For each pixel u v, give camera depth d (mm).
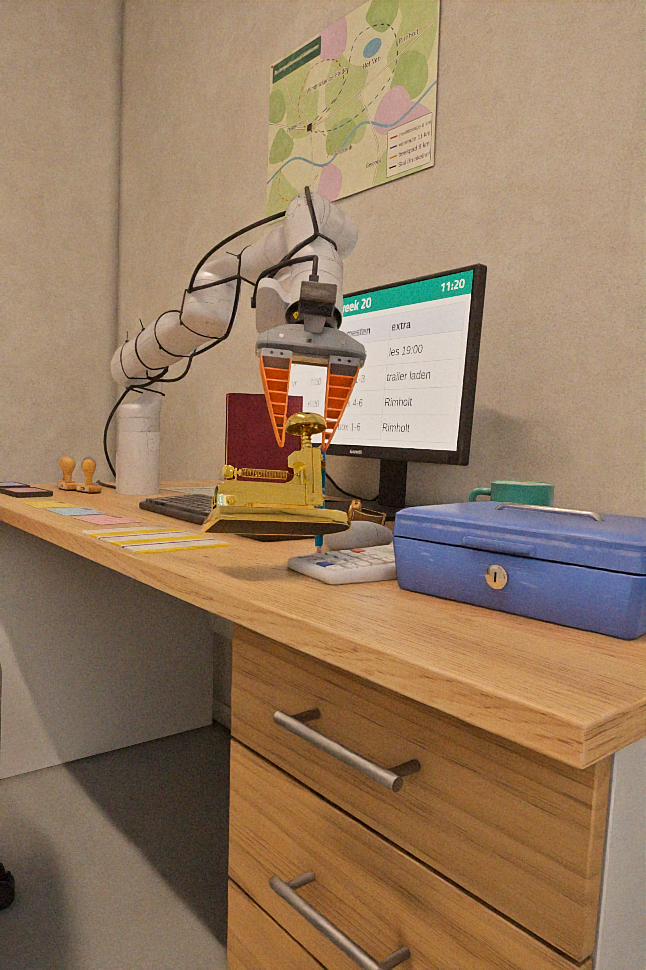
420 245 1461
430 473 1459
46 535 1088
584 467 1188
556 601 585
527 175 1255
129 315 2581
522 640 541
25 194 2423
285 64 1795
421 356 1196
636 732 424
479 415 1356
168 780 1782
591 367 1172
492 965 511
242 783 773
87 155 2543
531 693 429
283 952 722
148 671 1984
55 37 2433
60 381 2558
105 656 1900
